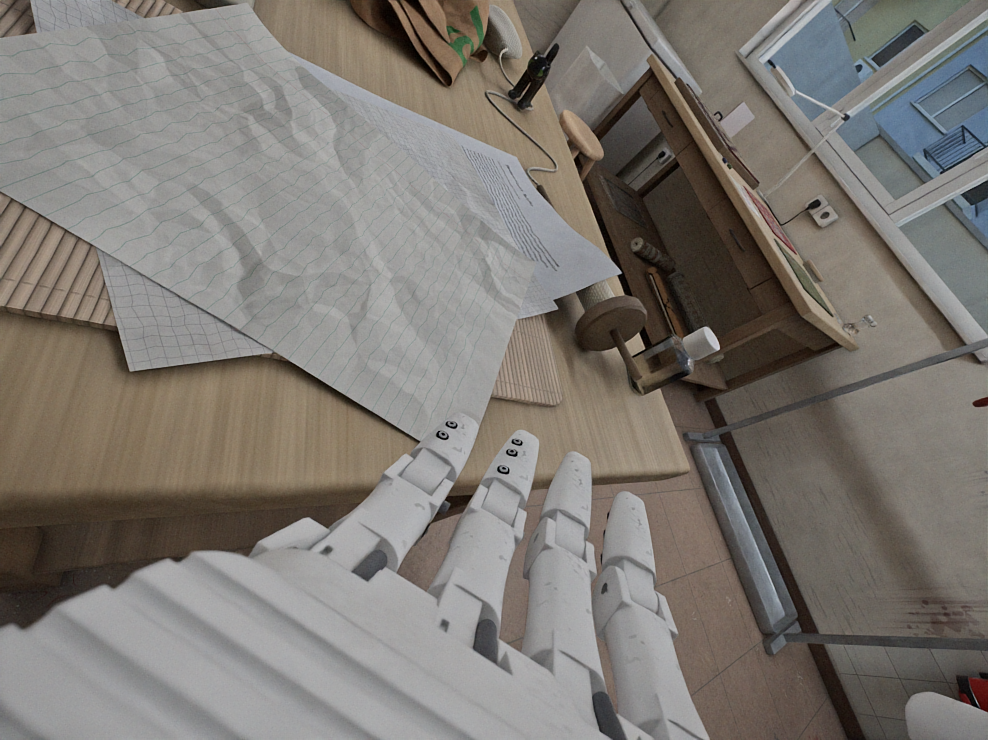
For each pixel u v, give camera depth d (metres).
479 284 0.299
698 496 1.899
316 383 0.193
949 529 1.610
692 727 0.061
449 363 0.246
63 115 0.171
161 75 0.210
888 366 1.821
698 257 2.627
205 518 0.589
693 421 2.238
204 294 0.174
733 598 1.696
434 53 0.412
